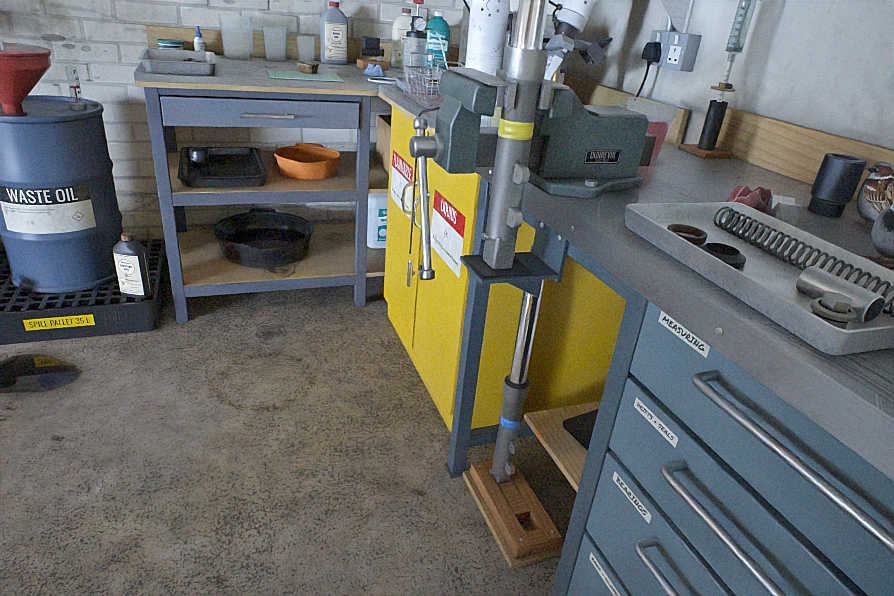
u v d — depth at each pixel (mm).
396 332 2266
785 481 611
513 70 832
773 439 579
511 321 1618
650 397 808
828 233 903
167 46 2171
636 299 810
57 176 1891
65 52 2189
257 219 2576
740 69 1360
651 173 1145
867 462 529
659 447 793
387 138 2402
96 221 2037
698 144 1358
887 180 911
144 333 2100
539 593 1316
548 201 950
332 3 2323
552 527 1415
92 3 2152
